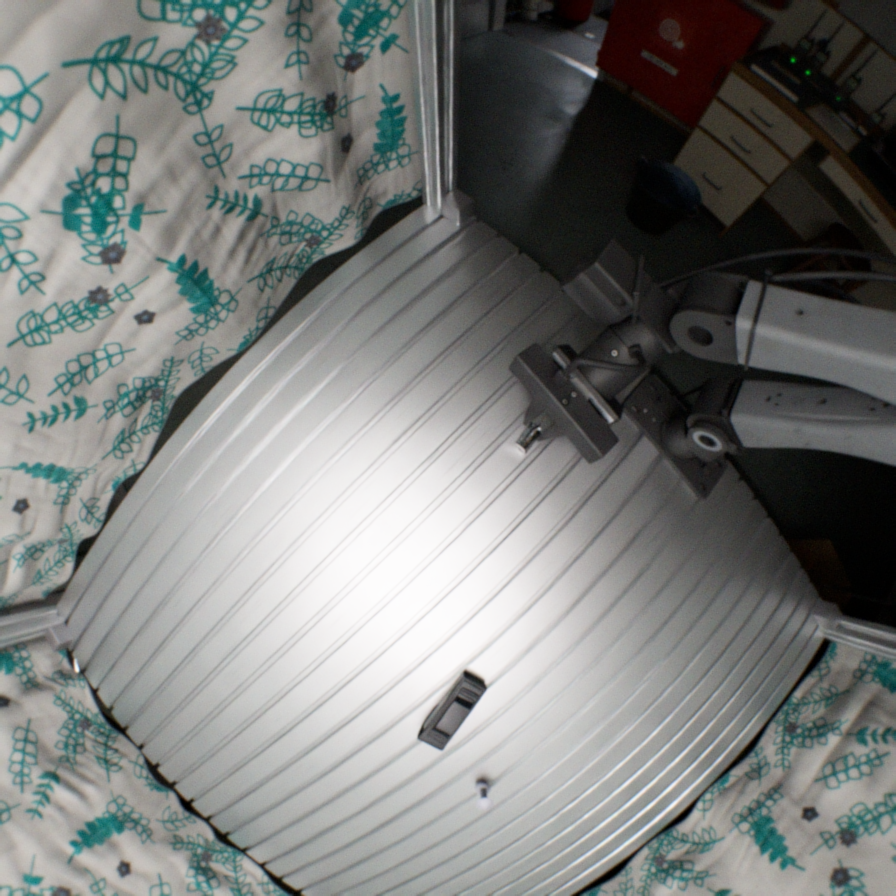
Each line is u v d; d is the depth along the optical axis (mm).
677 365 1291
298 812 406
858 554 1186
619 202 1390
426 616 451
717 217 1289
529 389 350
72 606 442
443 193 481
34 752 260
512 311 500
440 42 240
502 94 1493
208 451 476
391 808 411
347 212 446
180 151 217
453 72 286
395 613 451
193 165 238
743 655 441
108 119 144
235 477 484
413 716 433
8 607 360
